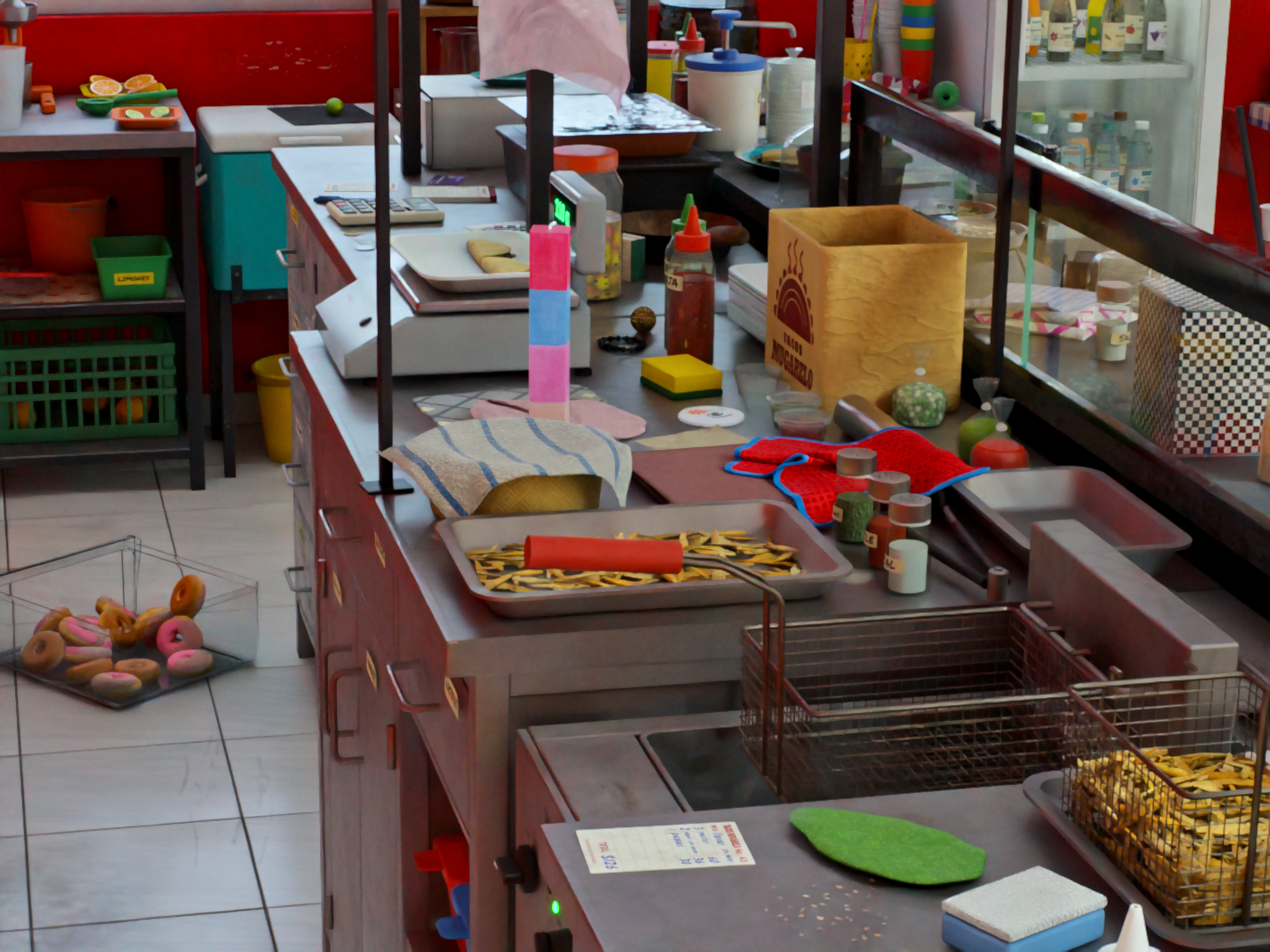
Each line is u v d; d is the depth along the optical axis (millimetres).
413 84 4588
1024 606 2414
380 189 2757
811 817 2018
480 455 2755
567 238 2867
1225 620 2489
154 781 4544
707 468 2886
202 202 6315
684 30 4684
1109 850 1950
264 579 5561
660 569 2202
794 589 2512
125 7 6412
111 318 6401
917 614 2396
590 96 4467
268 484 6210
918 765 2468
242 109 6331
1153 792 1868
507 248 3435
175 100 6317
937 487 2751
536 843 2340
